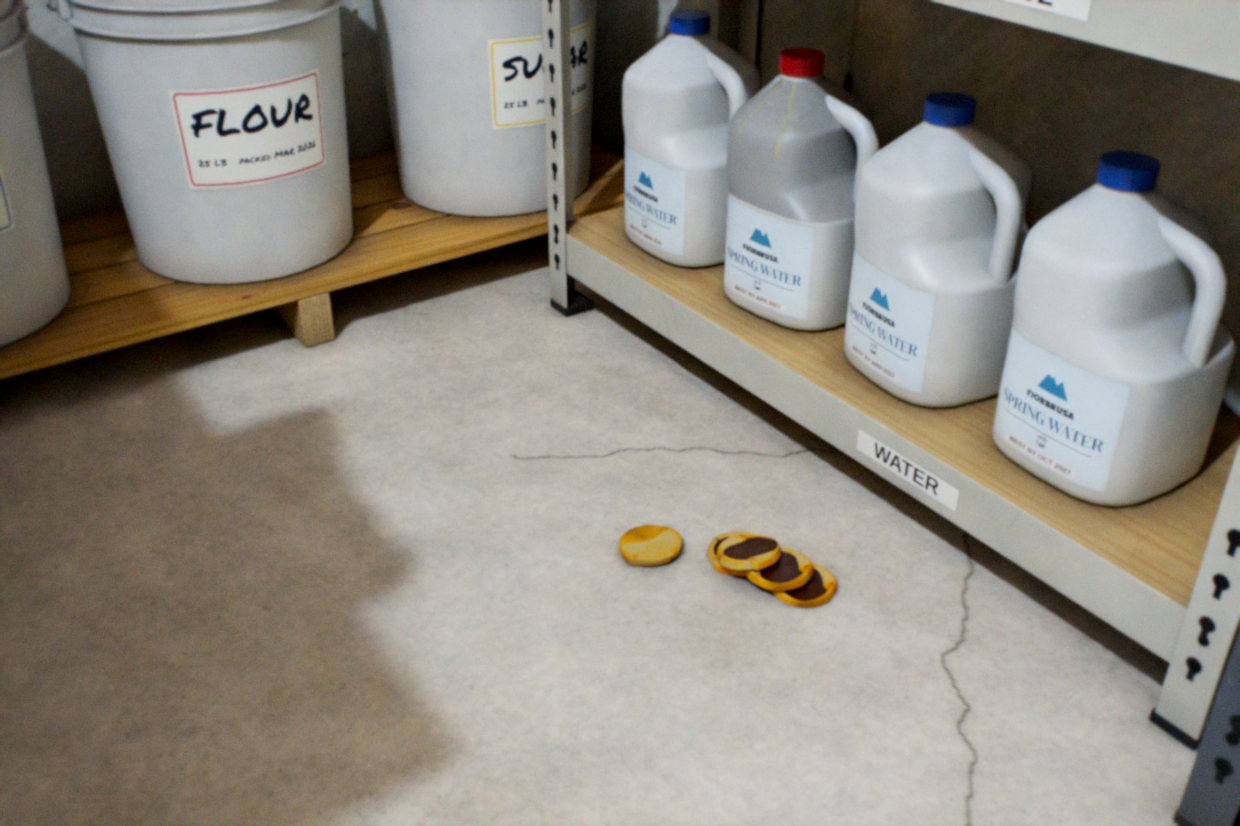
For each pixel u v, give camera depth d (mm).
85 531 1144
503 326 1497
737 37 1529
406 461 1245
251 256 1386
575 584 1080
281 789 884
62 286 1341
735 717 945
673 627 1033
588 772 898
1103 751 917
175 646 1011
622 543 1118
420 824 858
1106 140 1155
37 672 985
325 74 1357
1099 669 991
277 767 901
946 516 1066
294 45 1301
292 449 1263
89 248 1489
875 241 1099
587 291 1581
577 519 1162
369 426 1302
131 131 1313
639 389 1369
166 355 1433
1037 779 894
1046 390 986
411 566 1101
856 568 1100
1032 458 1020
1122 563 932
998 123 1252
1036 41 1186
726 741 924
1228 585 848
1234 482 821
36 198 1267
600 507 1178
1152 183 941
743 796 879
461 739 925
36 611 1048
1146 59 1098
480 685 974
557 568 1099
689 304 1304
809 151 1180
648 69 1328
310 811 867
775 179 1192
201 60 1256
